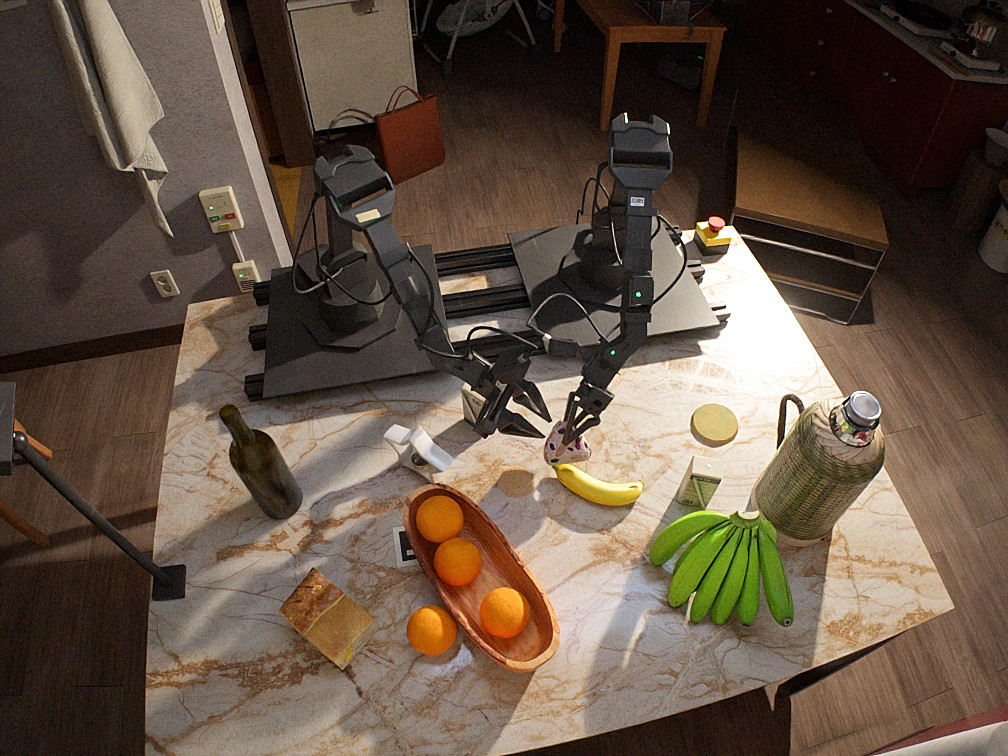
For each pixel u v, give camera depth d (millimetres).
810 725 1460
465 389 1104
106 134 1541
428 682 887
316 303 1319
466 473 1118
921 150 2706
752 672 879
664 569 996
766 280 1431
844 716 1464
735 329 1331
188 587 975
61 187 1738
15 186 1686
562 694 873
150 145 1677
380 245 942
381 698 871
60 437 2086
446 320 1356
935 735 1068
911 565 970
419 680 889
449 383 1248
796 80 3773
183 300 2215
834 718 1464
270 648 915
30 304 2061
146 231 1949
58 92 1501
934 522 1821
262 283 1386
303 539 1037
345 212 911
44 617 1645
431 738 833
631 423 1181
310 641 897
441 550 947
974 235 2784
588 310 1305
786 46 3680
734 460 1124
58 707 1472
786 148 2438
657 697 864
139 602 1703
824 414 878
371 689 879
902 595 936
